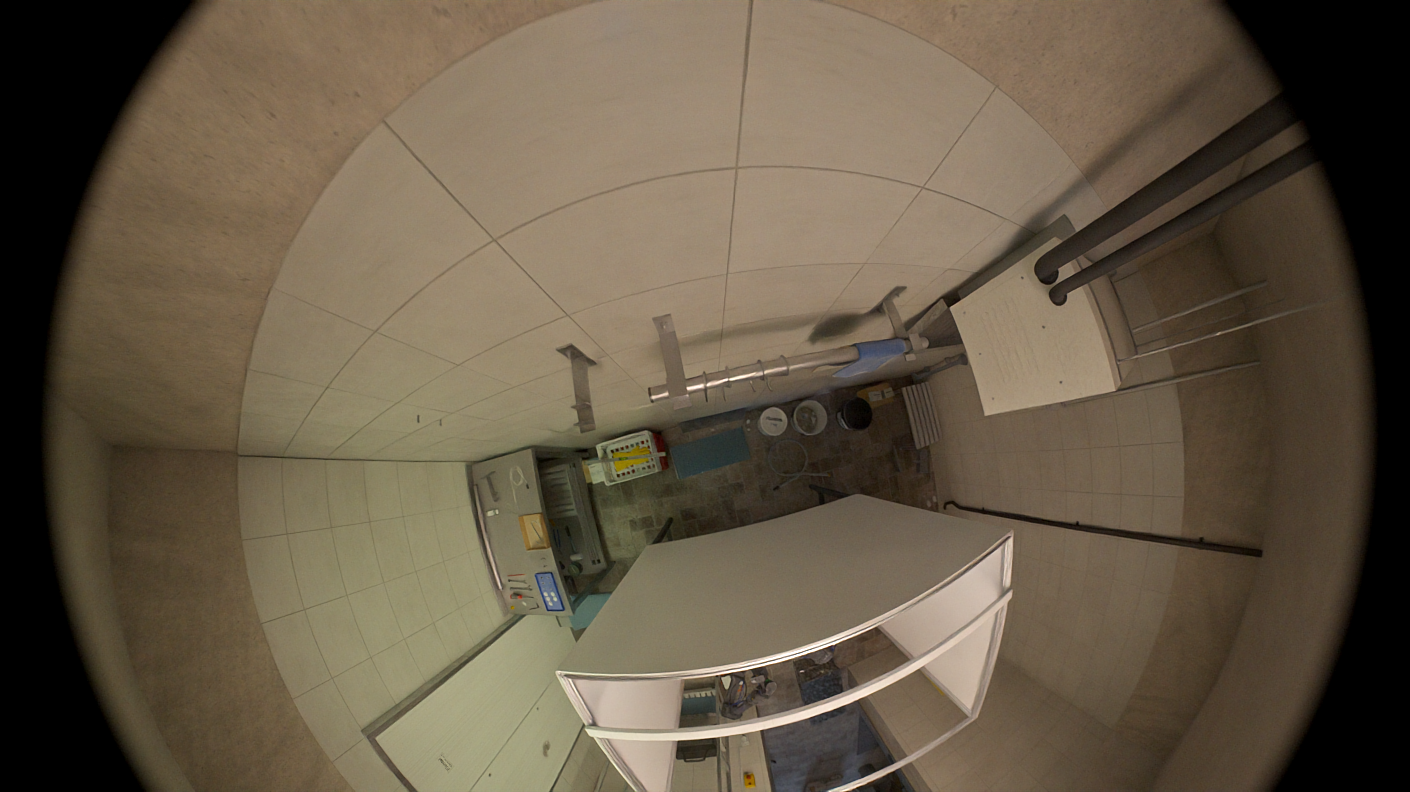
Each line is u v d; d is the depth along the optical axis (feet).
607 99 0.334
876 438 7.175
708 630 1.795
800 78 0.317
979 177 0.507
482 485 4.324
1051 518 2.717
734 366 3.049
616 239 0.891
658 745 1.984
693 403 4.620
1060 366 0.817
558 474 6.363
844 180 0.716
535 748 2.360
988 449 4.706
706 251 1.104
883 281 1.568
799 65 0.276
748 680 6.367
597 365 2.083
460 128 0.222
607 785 2.932
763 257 1.218
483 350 1.274
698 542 4.223
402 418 1.525
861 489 7.021
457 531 3.563
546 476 6.357
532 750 2.267
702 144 0.550
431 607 2.351
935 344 2.800
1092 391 0.590
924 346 1.717
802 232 1.046
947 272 1.406
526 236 0.701
